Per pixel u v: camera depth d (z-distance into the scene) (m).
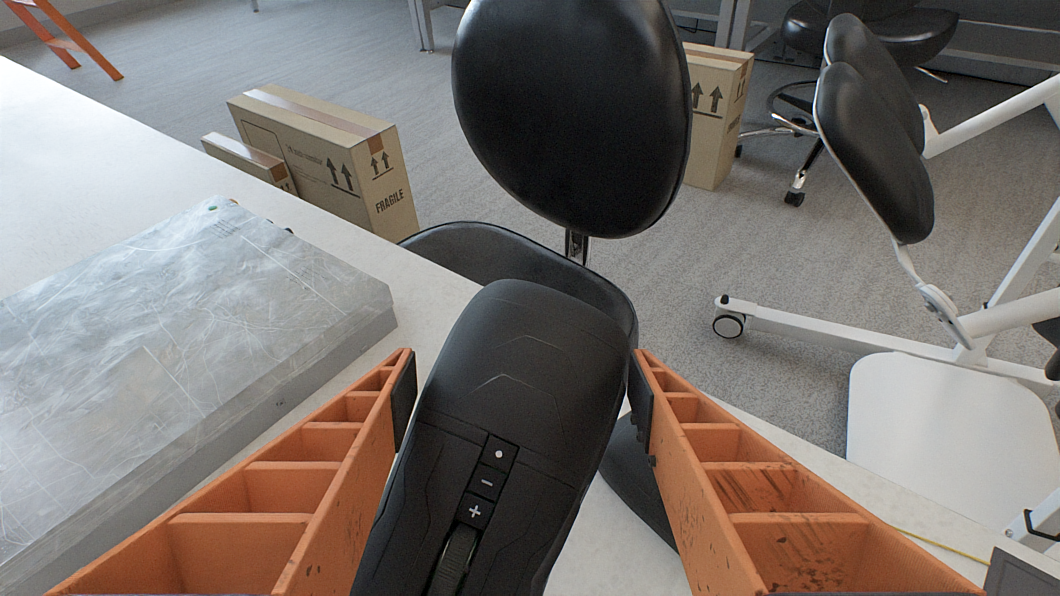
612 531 0.321
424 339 0.441
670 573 0.302
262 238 0.478
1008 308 0.681
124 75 3.352
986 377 1.285
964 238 1.814
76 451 0.327
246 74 3.257
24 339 0.400
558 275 0.930
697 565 0.108
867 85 0.747
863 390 1.276
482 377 0.156
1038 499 1.070
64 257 0.549
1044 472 1.109
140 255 0.469
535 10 0.737
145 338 0.395
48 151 0.726
